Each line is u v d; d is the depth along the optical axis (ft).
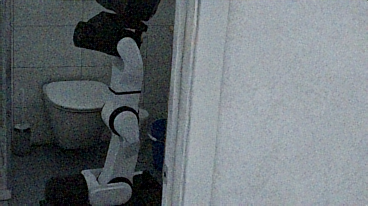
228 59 4.475
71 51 14.923
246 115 4.644
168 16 15.259
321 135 4.858
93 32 10.685
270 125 4.720
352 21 4.631
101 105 13.610
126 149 11.433
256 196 4.877
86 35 10.636
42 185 13.747
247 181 4.816
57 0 14.487
